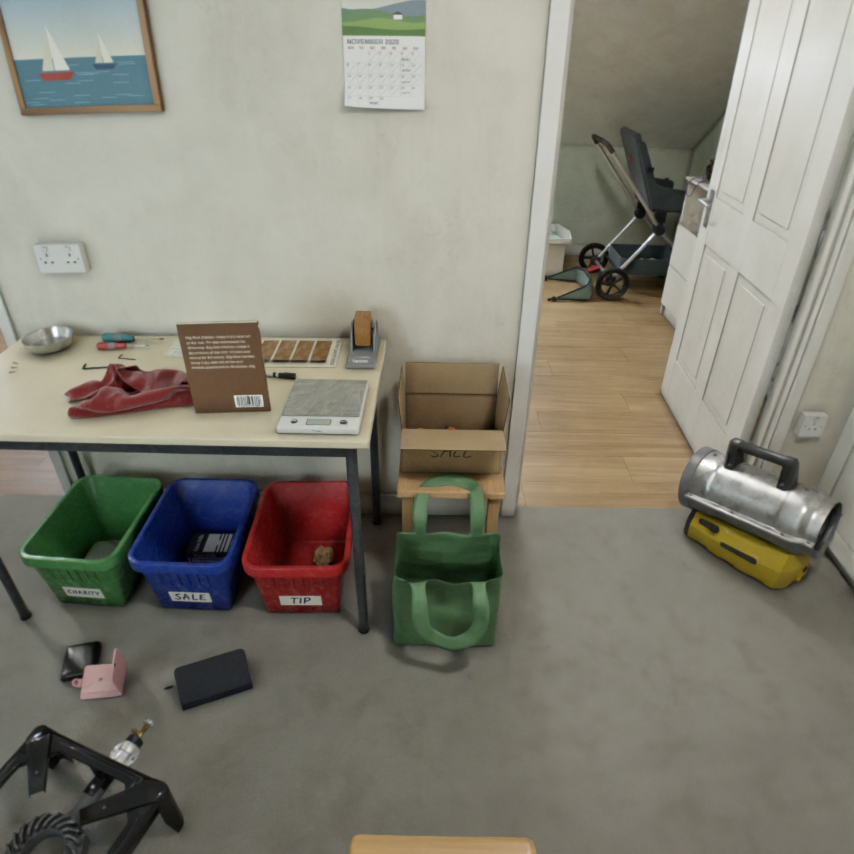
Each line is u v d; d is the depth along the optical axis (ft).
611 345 11.950
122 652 5.812
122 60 4.905
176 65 4.976
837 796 4.690
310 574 5.749
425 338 6.346
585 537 7.310
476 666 5.774
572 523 7.521
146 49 4.851
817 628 6.147
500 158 5.368
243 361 4.781
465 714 5.349
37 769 4.255
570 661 5.828
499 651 5.921
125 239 5.802
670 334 12.463
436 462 5.963
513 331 6.288
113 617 6.169
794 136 6.277
